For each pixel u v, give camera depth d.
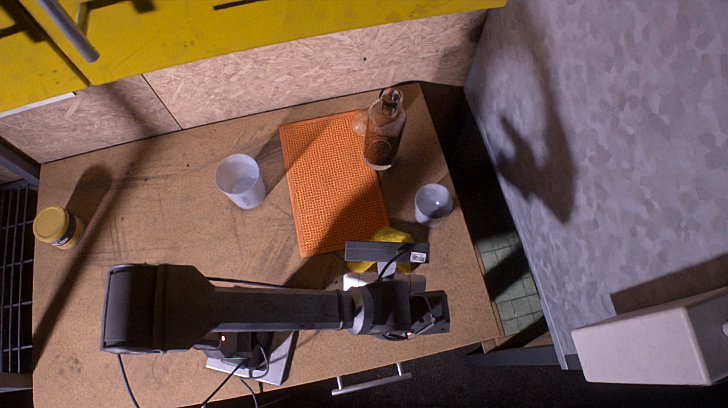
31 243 1.276
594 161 0.582
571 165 0.645
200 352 0.771
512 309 1.365
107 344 0.360
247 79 0.855
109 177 0.912
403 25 0.808
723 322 0.332
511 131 0.835
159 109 0.873
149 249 0.847
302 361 0.763
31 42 0.317
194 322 0.379
